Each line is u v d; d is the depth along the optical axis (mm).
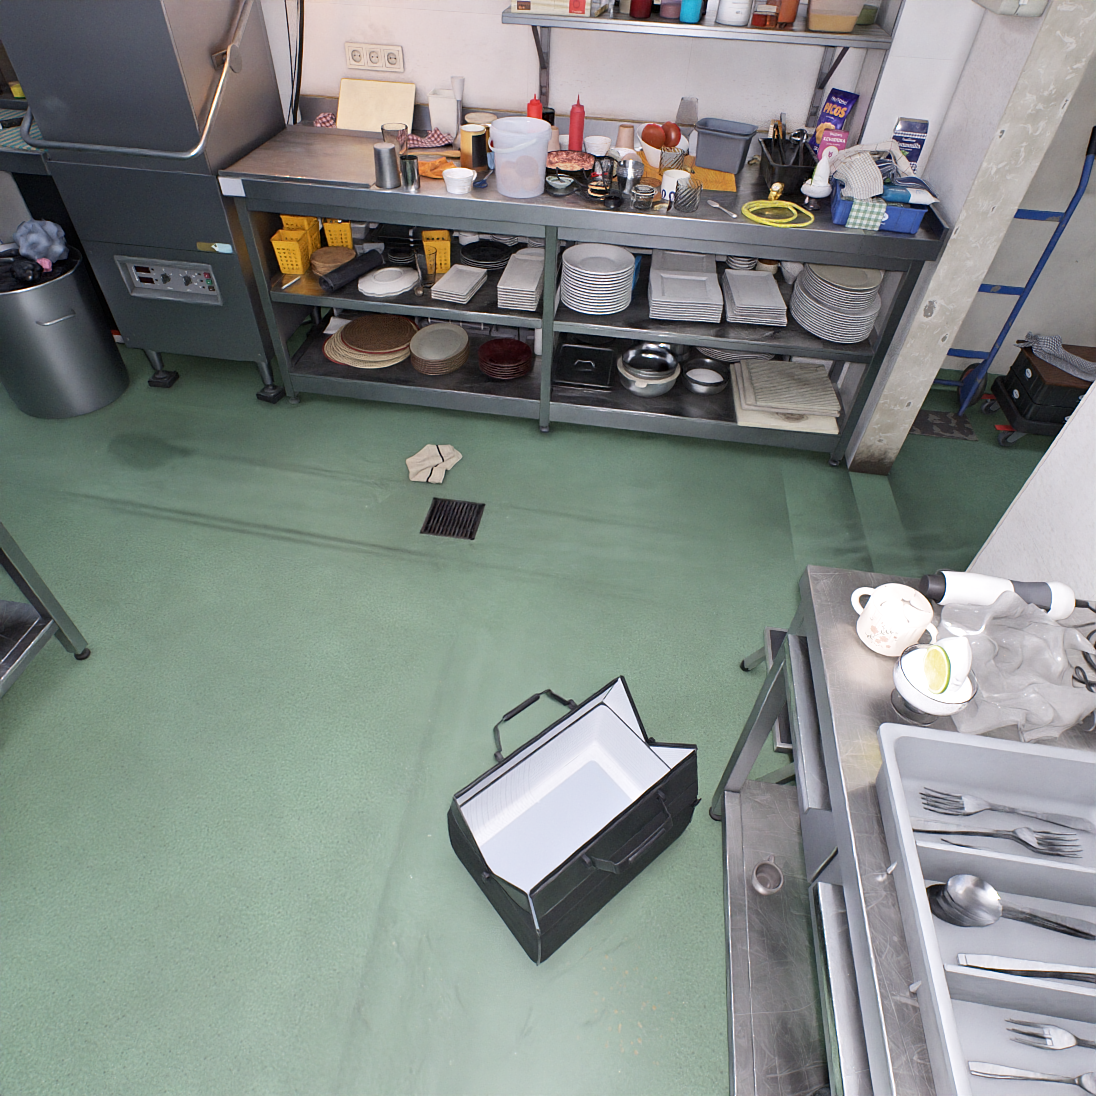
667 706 2010
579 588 2321
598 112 2708
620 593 2311
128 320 2821
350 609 2225
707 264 2835
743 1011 1340
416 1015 1460
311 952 1536
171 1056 1397
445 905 1613
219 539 2426
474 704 1994
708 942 1577
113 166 2393
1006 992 691
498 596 2284
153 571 2311
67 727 1900
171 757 1848
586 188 2368
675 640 2180
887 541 2533
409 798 1791
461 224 2377
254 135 2598
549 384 2762
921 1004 710
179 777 1810
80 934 1546
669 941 1575
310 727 1924
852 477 2790
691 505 2637
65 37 2141
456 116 2676
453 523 2541
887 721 966
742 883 1507
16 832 1697
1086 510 1388
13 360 2683
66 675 2016
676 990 1508
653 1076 1400
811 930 1445
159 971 1500
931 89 2281
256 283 2644
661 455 2850
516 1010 1472
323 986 1491
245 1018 1446
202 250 2558
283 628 2162
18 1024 1426
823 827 978
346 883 1640
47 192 2697
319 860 1675
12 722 1905
